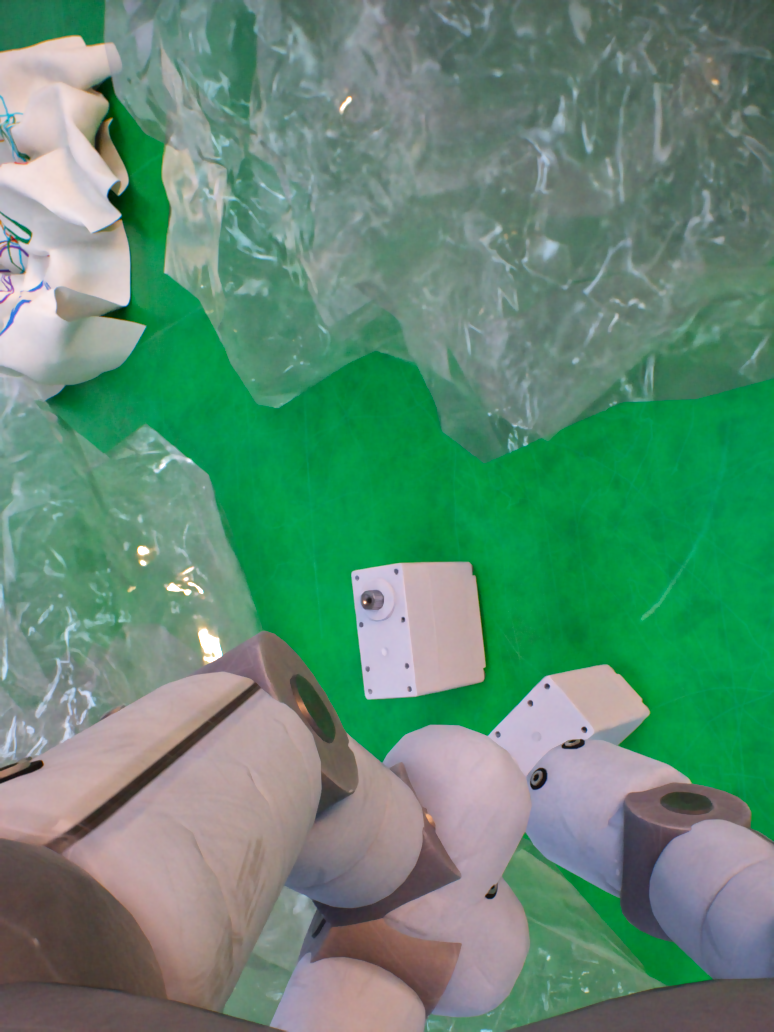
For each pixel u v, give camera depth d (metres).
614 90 0.262
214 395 0.374
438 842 0.108
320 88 0.329
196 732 0.060
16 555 0.475
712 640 0.255
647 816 0.117
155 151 0.387
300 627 0.353
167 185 0.384
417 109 0.304
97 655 0.437
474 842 0.110
